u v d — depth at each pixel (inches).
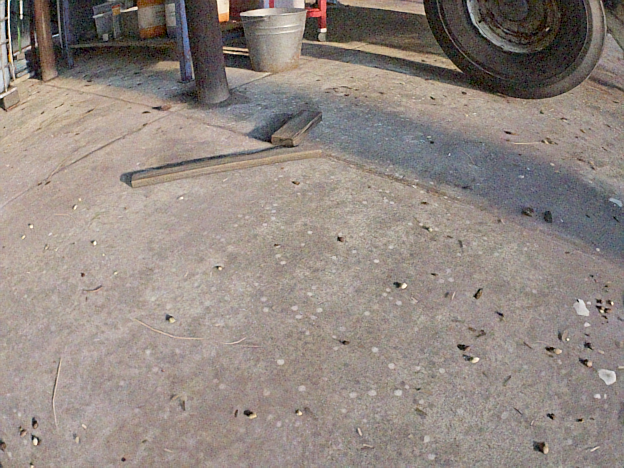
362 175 40.52
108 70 87.04
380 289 28.12
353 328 25.40
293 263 30.34
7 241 32.17
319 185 39.04
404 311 26.44
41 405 18.80
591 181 40.72
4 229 33.83
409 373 22.51
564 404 19.40
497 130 50.84
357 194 37.75
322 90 62.04
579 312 25.18
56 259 30.27
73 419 18.58
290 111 54.71
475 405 20.36
